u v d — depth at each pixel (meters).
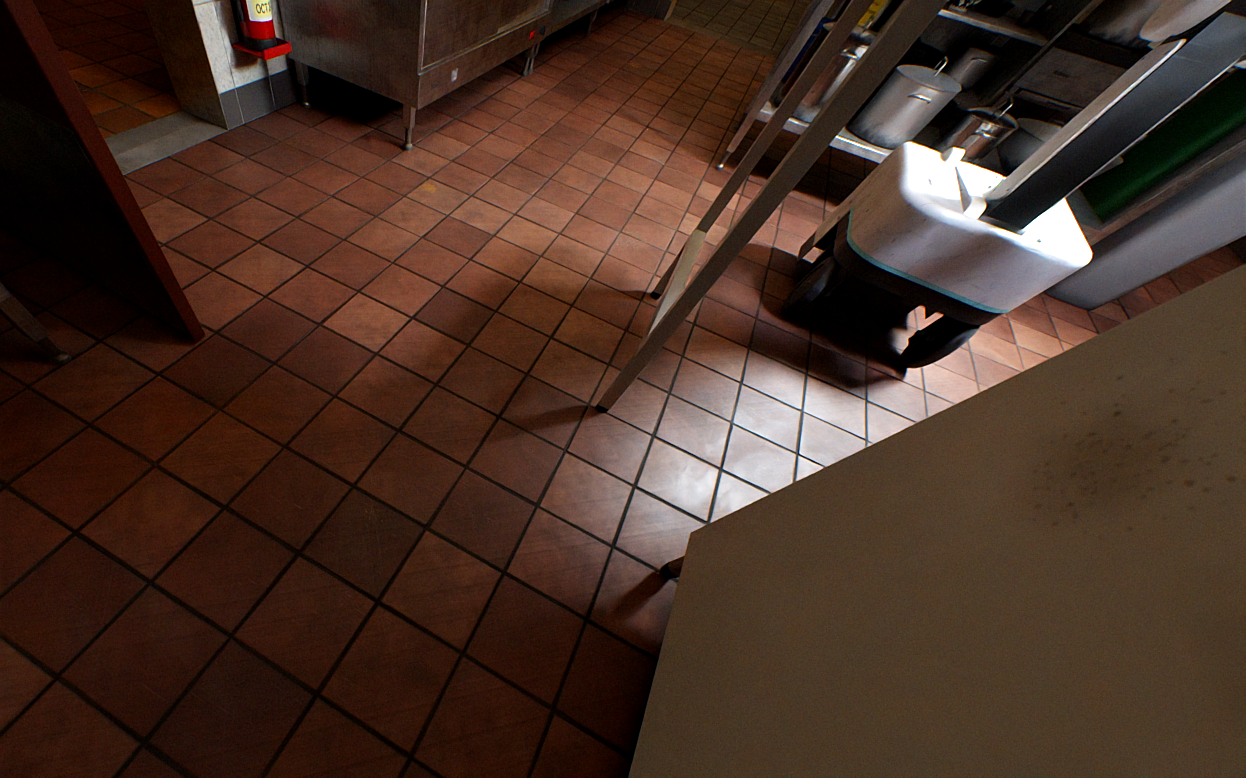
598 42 2.594
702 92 2.371
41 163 0.715
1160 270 1.481
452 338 1.107
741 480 0.992
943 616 0.317
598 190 1.623
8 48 0.538
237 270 1.128
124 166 1.299
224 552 0.752
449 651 0.717
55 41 1.659
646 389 1.102
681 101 2.251
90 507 0.761
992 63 2.312
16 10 0.492
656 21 3.034
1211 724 0.194
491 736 0.662
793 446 1.069
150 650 0.661
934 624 0.320
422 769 0.630
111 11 1.874
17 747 0.582
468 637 0.733
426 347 1.076
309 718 0.643
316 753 0.622
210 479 0.818
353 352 1.034
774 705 0.410
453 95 1.900
